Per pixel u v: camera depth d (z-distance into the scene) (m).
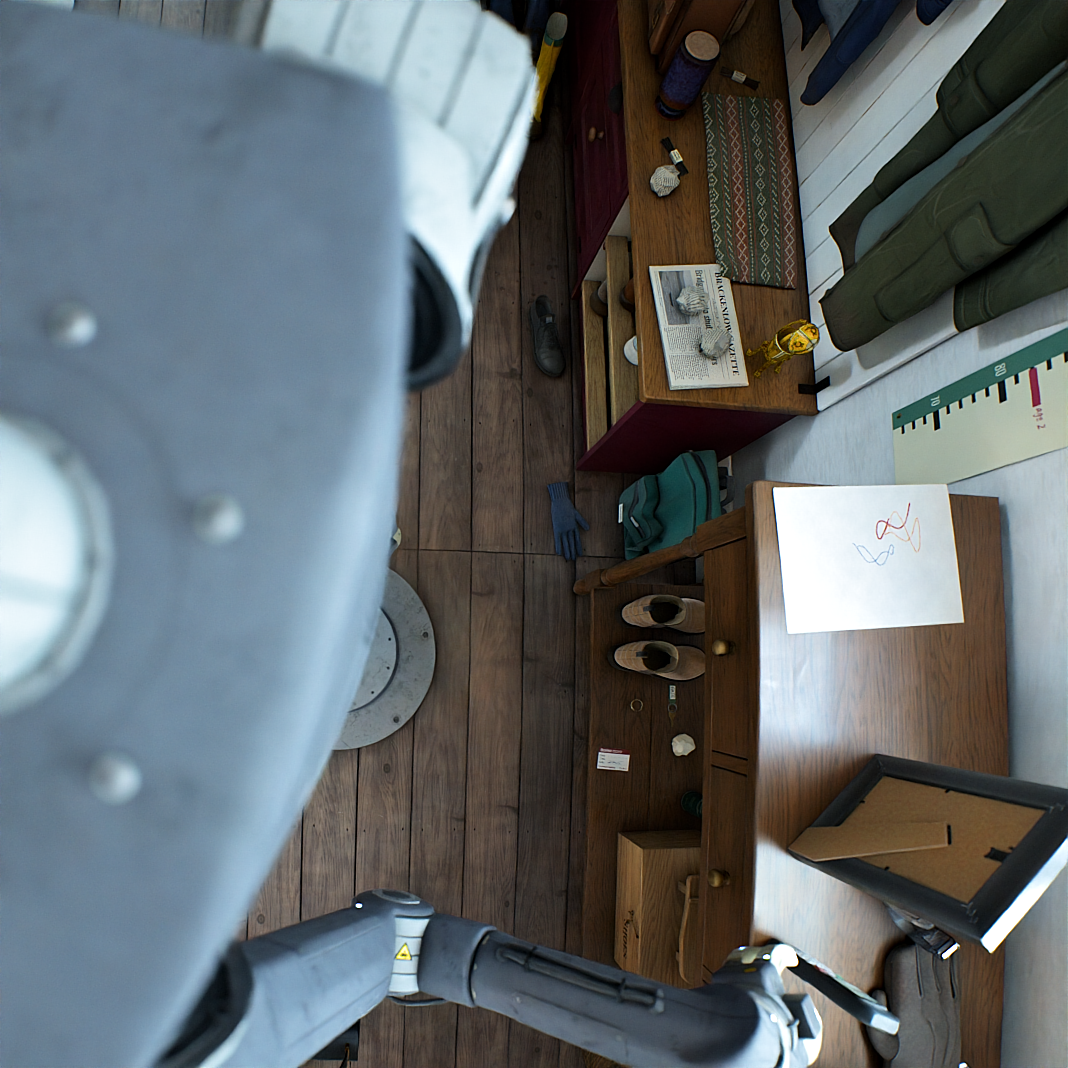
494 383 1.525
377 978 0.445
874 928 0.665
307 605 0.110
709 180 1.075
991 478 0.725
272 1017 0.296
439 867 1.453
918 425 0.838
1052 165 0.568
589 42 1.363
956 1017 0.630
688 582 1.496
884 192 0.811
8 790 0.108
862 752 0.678
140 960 0.106
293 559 0.110
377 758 1.469
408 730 1.473
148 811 0.108
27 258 0.114
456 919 0.568
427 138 0.169
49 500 0.098
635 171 1.080
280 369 0.112
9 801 0.108
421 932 0.553
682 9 0.982
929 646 0.686
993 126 0.627
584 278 1.443
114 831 0.107
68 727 0.108
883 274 0.794
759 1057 0.360
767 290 1.066
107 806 0.108
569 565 1.497
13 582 0.088
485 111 0.179
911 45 0.805
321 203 0.115
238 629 0.110
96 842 0.107
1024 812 0.480
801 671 0.684
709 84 1.093
